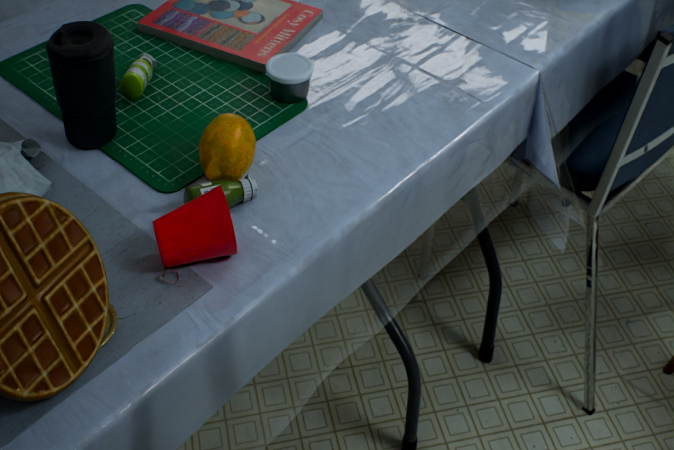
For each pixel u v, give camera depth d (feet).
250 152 3.868
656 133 5.672
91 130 4.029
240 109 4.381
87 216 3.725
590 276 5.928
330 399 6.395
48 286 2.981
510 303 7.204
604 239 7.855
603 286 7.396
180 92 4.479
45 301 2.956
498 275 6.322
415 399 5.775
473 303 7.188
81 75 3.859
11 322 2.868
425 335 6.903
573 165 5.867
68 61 3.820
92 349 3.071
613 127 6.187
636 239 7.871
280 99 4.424
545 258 7.635
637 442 6.207
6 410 2.956
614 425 6.312
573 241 7.819
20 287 2.893
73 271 3.044
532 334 6.952
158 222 3.429
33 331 2.915
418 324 6.989
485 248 6.276
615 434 6.252
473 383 6.556
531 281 7.410
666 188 8.457
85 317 3.061
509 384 6.561
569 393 6.517
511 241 7.788
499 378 6.601
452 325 6.994
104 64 3.904
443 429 6.231
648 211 8.180
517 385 6.557
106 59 3.906
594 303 6.008
